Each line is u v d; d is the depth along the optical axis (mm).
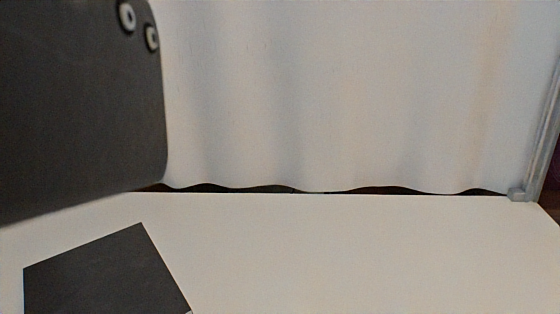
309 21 529
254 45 573
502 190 610
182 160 683
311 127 603
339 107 581
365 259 491
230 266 498
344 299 432
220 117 629
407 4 517
